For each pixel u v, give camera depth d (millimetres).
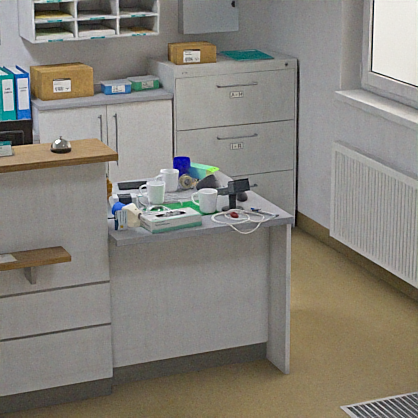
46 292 5120
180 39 7515
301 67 7365
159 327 5470
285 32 7509
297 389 5423
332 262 7019
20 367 5164
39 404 5268
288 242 5399
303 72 7348
